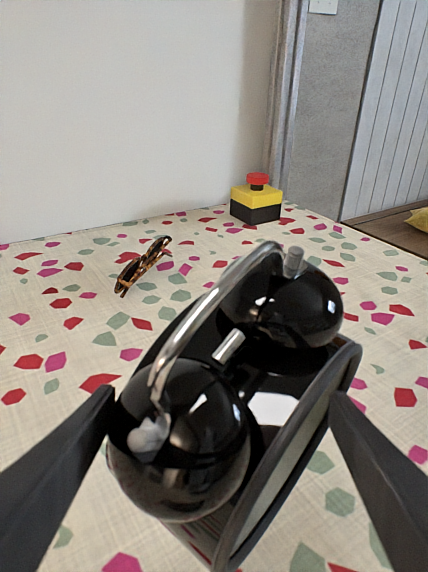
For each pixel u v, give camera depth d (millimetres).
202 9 650
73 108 611
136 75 639
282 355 131
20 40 543
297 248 129
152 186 734
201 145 752
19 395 371
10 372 397
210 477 101
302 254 128
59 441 93
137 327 465
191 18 647
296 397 121
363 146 1568
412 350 443
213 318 142
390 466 86
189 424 104
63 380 389
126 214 730
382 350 442
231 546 119
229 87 732
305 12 705
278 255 114
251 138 804
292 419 119
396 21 1390
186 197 782
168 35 639
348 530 276
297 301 123
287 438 116
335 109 1424
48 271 571
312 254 643
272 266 120
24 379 389
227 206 825
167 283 552
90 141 644
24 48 549
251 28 707
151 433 102
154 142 701
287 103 776
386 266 614
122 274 495
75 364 409
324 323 124
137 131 677
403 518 75
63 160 635
